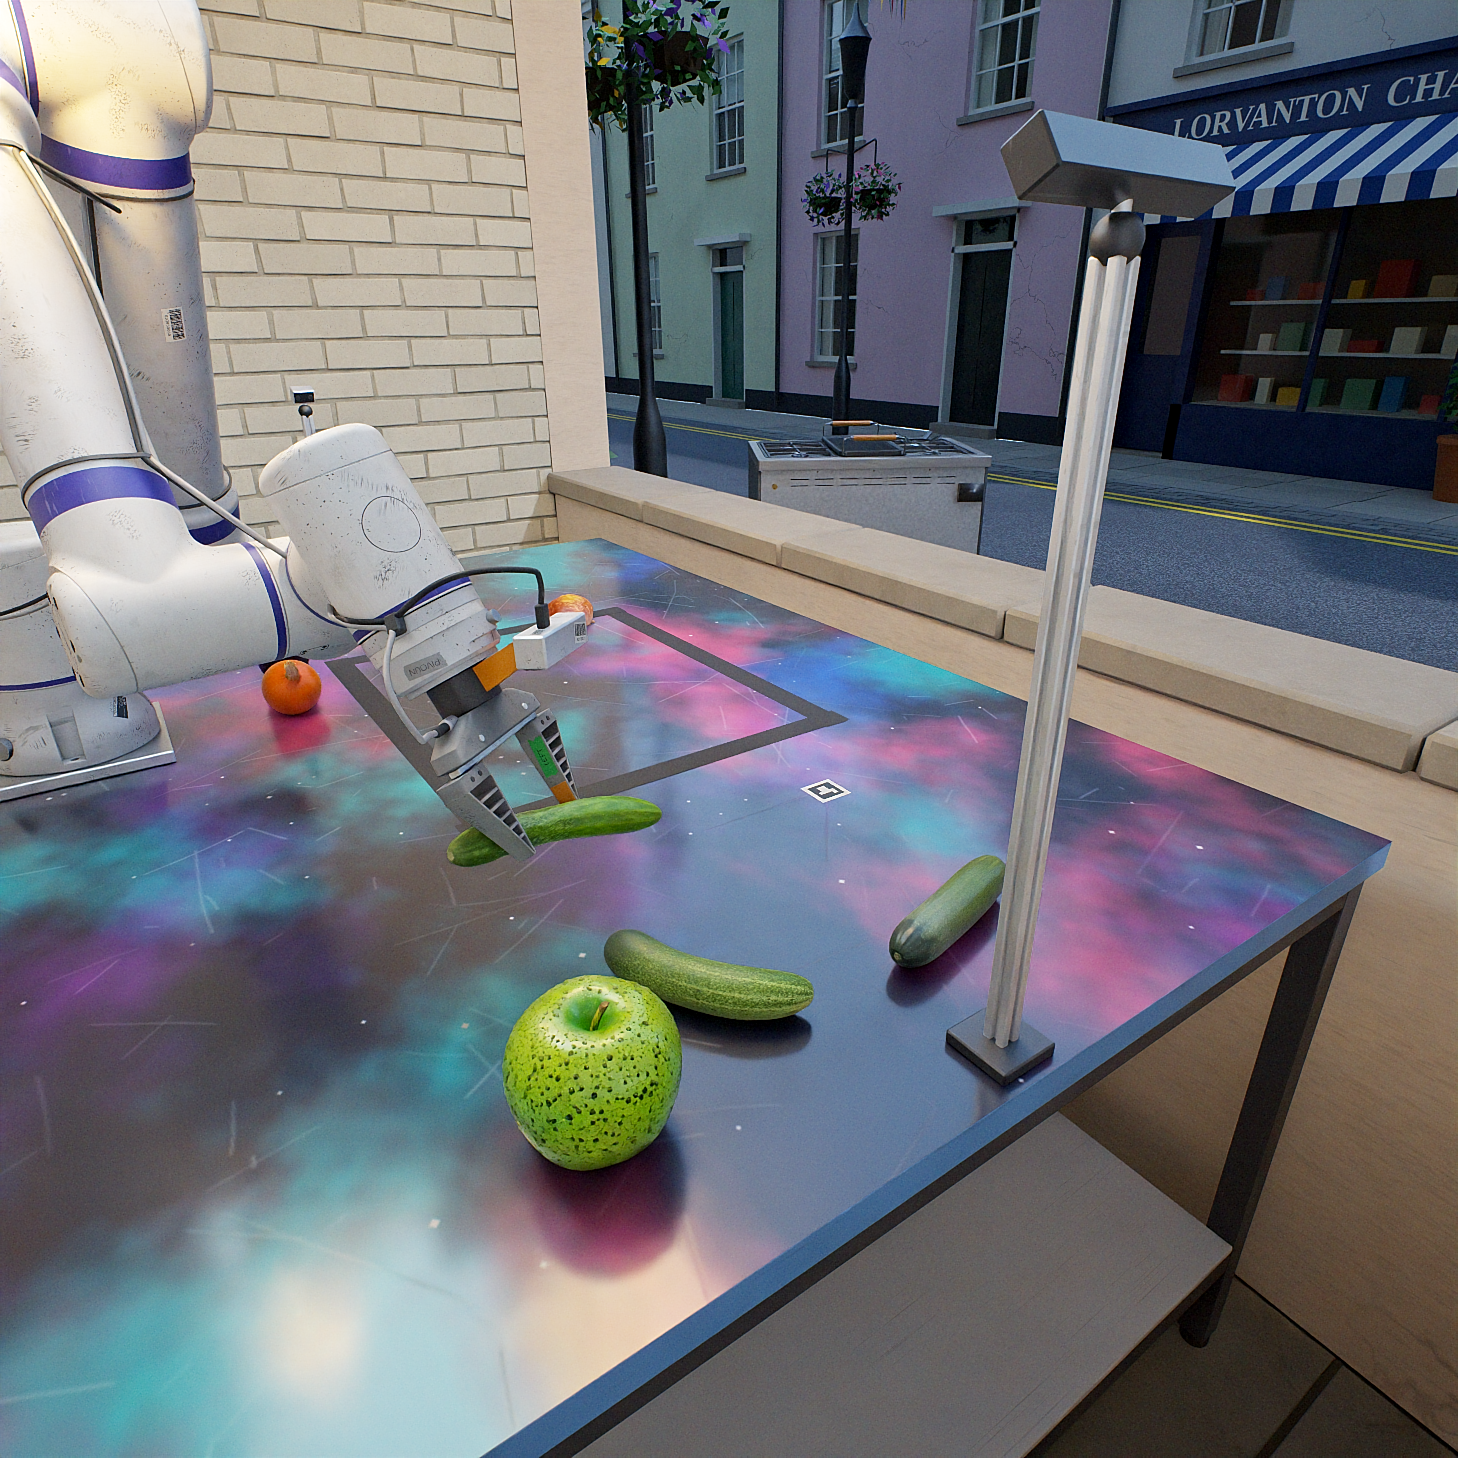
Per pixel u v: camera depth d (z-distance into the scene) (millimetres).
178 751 1235
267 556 734
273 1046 730
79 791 1132
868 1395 1073
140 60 825
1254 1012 1306
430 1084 692
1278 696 1146
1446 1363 1200
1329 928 1027
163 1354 512
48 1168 626
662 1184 610
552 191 2563
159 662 686
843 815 1059
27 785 1118
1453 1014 1091
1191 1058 1414
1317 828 1022
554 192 2567
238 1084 693
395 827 1044
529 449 2775
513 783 1141
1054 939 845
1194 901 898
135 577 675
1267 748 1198
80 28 789
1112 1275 1204
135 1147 641
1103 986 785
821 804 1084
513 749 1231
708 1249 567
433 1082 693
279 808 1088
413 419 2558
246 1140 646
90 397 699
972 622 1535
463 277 2512
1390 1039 1159
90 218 881
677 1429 1042
